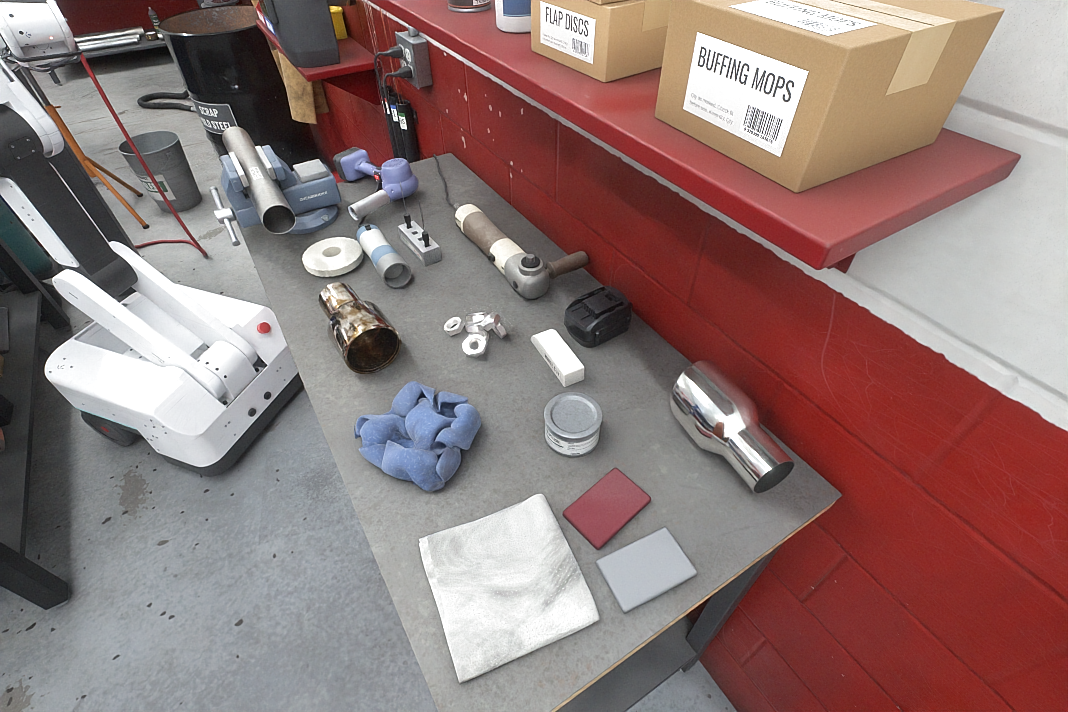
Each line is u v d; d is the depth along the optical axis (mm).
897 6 396
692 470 785
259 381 1835
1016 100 434
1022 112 434
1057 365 480
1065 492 513
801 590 923
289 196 1206
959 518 618
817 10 390
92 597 1549
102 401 1615
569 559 675
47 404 2065
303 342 989
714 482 771
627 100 537
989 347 522
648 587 656
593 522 717
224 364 1710
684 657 1251
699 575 678
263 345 1852
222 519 1715
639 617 643
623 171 901
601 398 884
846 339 656
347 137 2648
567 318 959
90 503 1763
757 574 946
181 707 1354
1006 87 437
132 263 1625
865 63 347
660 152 456
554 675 601
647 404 874
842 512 771
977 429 562
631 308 988
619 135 493
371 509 749
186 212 3061
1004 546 585
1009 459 546
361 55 1792
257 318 1848
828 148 385
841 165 408
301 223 1241
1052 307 467
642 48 572
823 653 937
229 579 1580
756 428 734
